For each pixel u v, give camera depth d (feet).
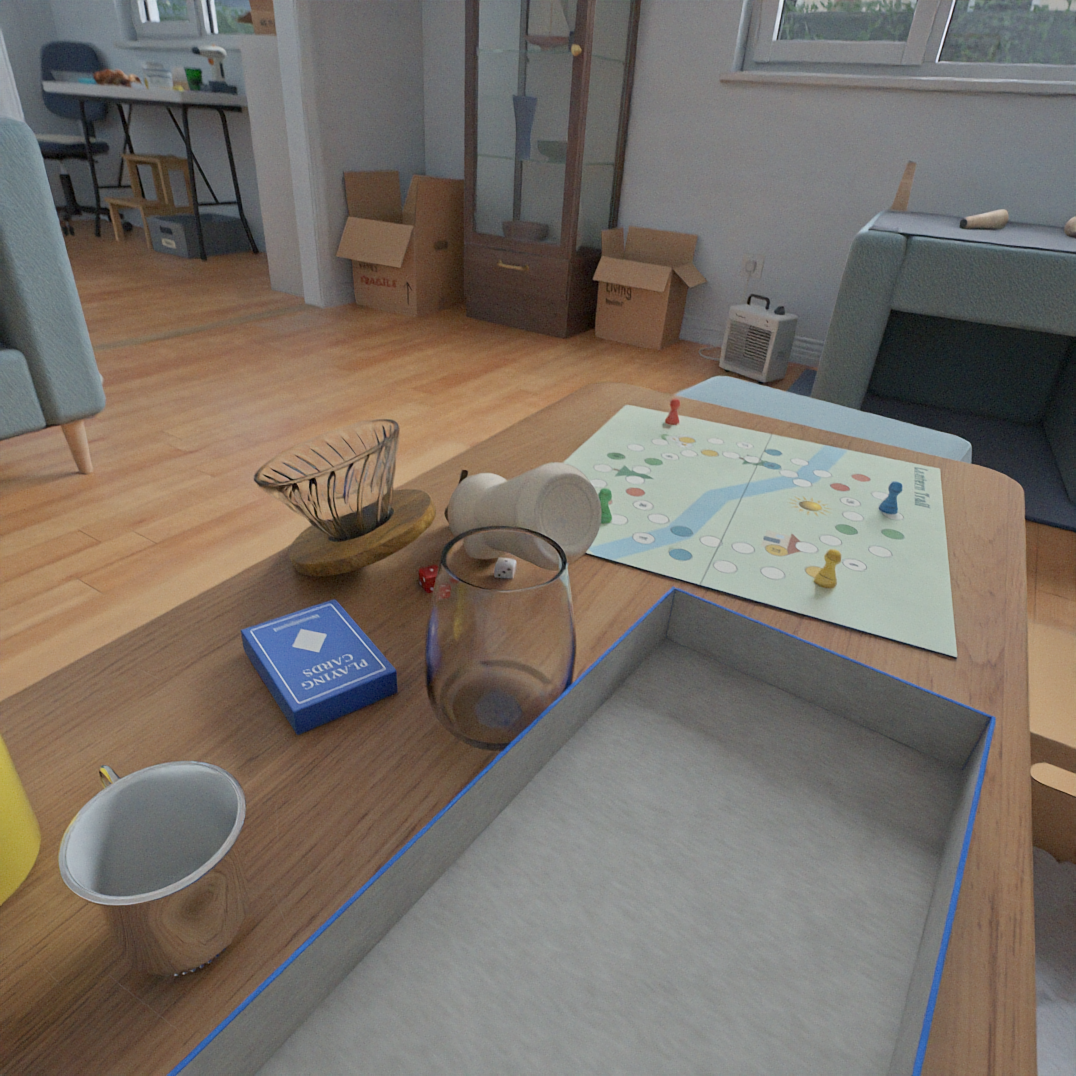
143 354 7.777
